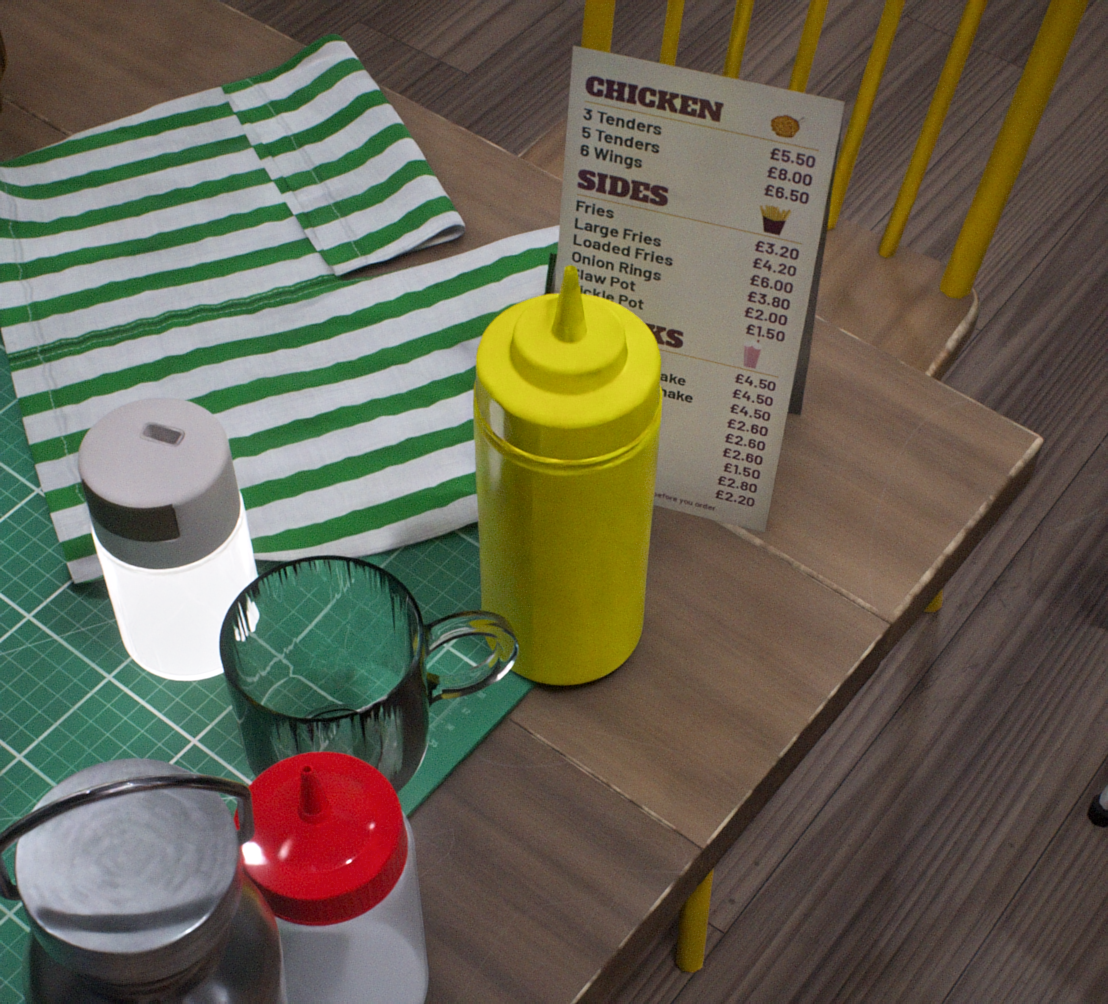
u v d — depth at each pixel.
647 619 0.771
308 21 2.253
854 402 0.850
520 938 0.681
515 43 2.234
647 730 0.738
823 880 1.544
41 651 0.750
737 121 0.675
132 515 0.655
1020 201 2.080
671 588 0.782
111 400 0.832
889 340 1.300
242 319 0.868
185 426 0.675
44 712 0.732
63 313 0.866
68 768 0.716
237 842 0.457
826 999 1.478
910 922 1.522
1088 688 1.671
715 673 0.755
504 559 0.690
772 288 0.718
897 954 1.504
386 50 2.220
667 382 0.763
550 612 0.703
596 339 0.626
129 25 1.014
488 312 0.877
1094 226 2.058
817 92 2.191
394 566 0.781
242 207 0.919
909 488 0.819
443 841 0.705
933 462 0.829
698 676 0.754
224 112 0.965
